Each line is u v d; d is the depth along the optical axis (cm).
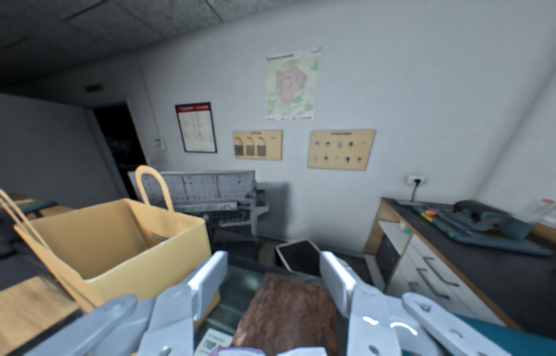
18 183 165.4
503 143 87.7
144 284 18.6
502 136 86.8
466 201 80.9
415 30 82.4
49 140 179.6
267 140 131.2
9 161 158.9
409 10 80.5
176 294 6.0
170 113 155.3
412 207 98.9
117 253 35.9
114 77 161.2
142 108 164.8
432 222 77.4
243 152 143.2
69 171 197.1
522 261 51.9
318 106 110.6
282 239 169.1
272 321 30.6
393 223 120.4
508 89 79.7
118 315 5.1
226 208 87.9
